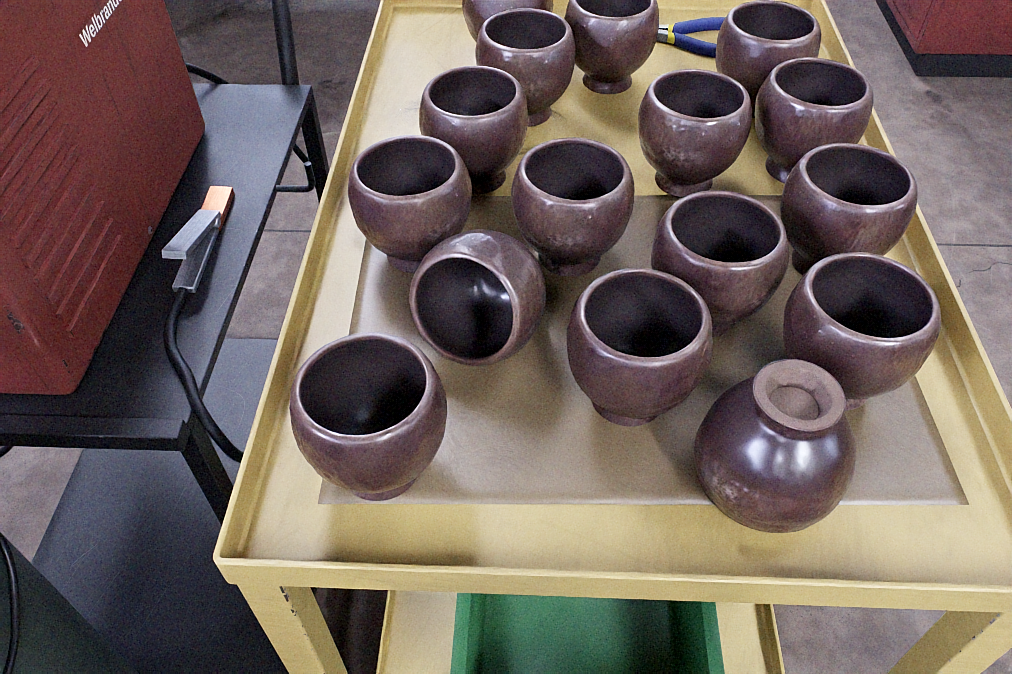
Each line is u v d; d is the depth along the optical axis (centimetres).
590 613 102.6
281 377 55.9
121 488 119.9
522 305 52.0
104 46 72.1
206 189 88.5
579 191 64.4
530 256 54.6
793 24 75.6
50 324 65.1
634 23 73.5
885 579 46.8
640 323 55.0
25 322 62.5
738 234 59.0
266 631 53.3
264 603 49.9
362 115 78.4
